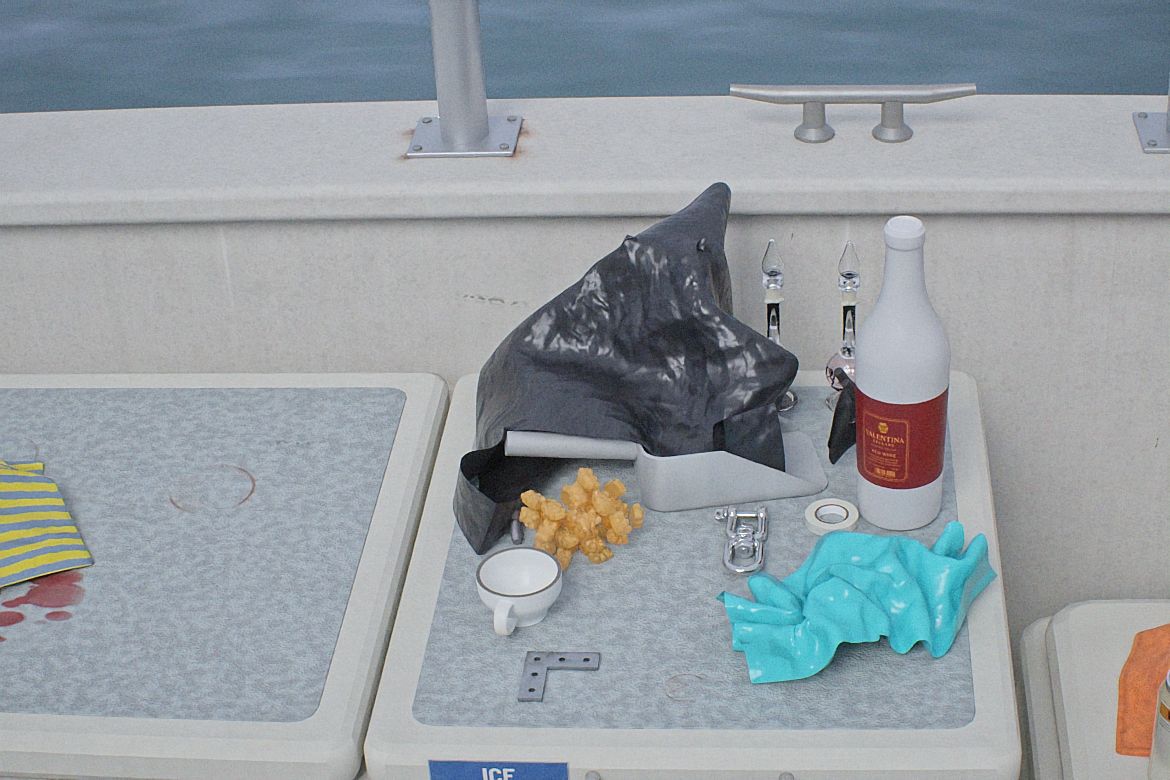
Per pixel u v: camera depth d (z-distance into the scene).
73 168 2.279
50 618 1.869
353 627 1.843
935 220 2.195
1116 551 2.385
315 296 2.300
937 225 2.197
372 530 1.964
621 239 2.236
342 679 1.783
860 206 2.161
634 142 2.251
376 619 1.854
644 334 2.028
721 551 1.907
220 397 2.172
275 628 1.845
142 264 2.297
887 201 2.155
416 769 1.708
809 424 2.073
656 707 1.731
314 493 2.017
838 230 2.210
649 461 1.935
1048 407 2.297
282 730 1.731
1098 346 2.254
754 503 1.966
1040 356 2.266
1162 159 2.161
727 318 1.992
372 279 2.284
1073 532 2.376
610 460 2.039
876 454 1.879
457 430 2.099
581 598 1.860
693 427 1.985
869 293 2.244
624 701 1.740
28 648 1.834
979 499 1.953
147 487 2.040
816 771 1.676
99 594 1.897
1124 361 2.260
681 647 1.795
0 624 1.864
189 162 2.272
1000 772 1.664
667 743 1.695
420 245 2.258
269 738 1.723
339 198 2.204
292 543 1.951
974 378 2.136
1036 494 2.354
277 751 1.716
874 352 1.832
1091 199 2.134
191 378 2.209
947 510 1.939
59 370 2.375
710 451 1.968
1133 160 2.162
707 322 1.991
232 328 2.329
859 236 2.211
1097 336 2.247
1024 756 2.058
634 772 1.691
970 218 2.190
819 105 2.217
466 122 2.243
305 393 2.170
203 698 1.768
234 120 2.357
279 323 2.321
